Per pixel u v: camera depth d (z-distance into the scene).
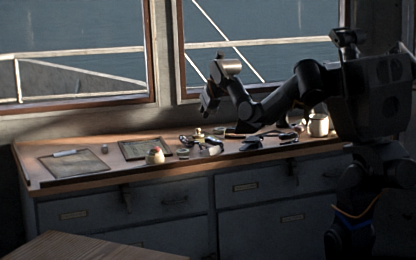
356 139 3.121
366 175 3.138
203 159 3.460
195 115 3.976
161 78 3.894
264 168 3.563
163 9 3.805
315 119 3.704
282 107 3.129
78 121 3.880
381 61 3.153
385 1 3.967
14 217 3.956
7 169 3.883
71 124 3.878
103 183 3.345
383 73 3.147
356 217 3.241
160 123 3.956
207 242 3.571
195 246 3.558
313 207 3.694
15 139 3.850
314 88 2.996
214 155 3.482
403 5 3.880
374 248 4.352
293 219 3.677
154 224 3.469
